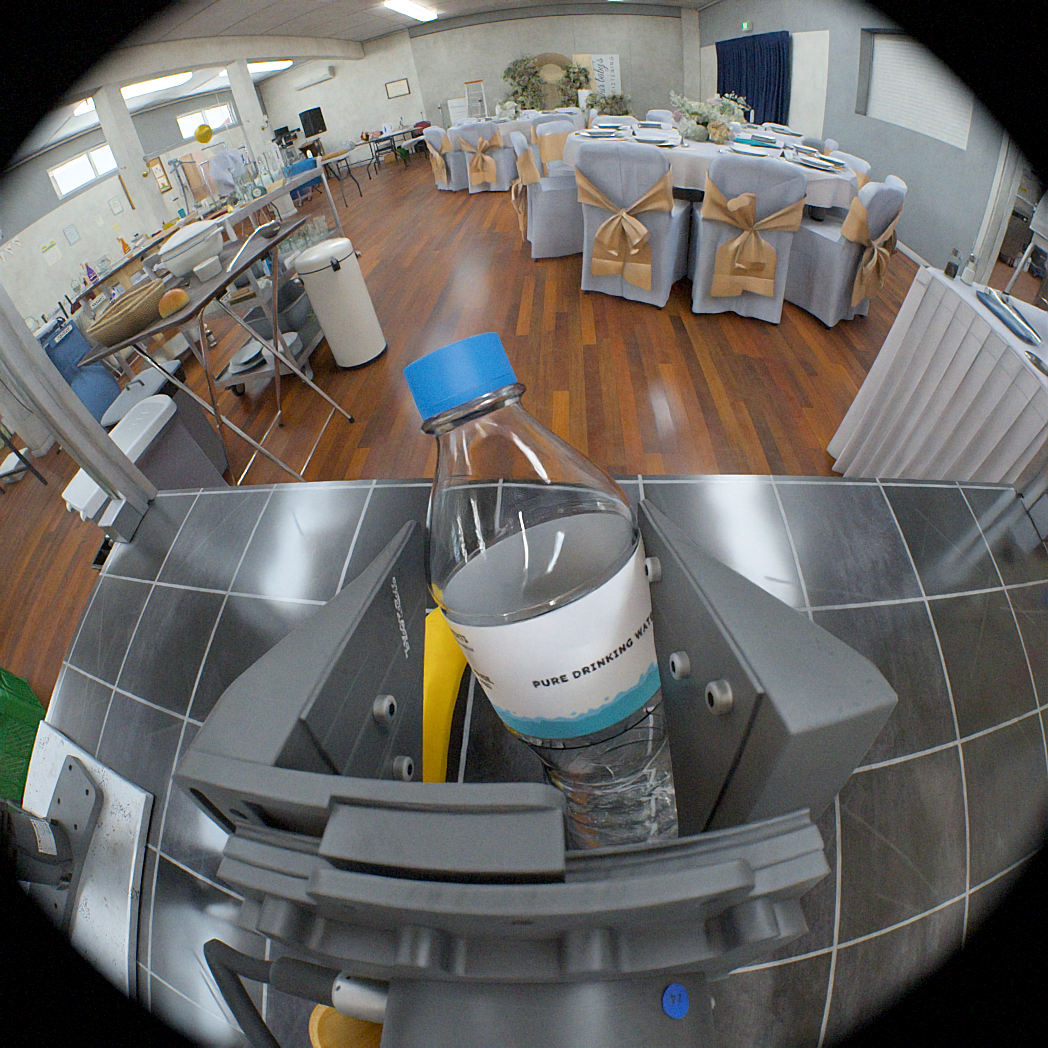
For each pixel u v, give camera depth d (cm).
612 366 167.9
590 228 180.2
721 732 6.6
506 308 207.7
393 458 150.7
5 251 239.4
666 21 508.1
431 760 16.9
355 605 8.4
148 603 33.7
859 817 17.7
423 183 484.2
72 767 21.2
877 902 13.8
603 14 517.9
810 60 265.8
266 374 175.8
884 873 14.9
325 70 611.0
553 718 10.6
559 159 249.4
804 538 30.0
